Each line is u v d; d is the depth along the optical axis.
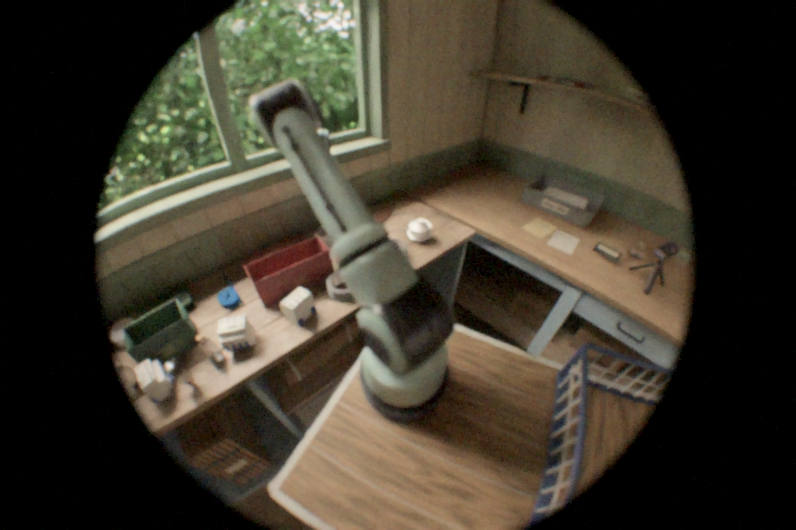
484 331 1.734
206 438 0.770
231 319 0.676
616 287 0.874
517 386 0.504
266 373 1.039
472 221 1.204
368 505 0.357
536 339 1.206
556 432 0.410
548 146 1.396
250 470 0.973
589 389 0.477
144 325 0.640
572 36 1.033
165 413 0.542
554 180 1.386
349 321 1.106
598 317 0.936
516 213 1.263
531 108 1.369
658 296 0.832
